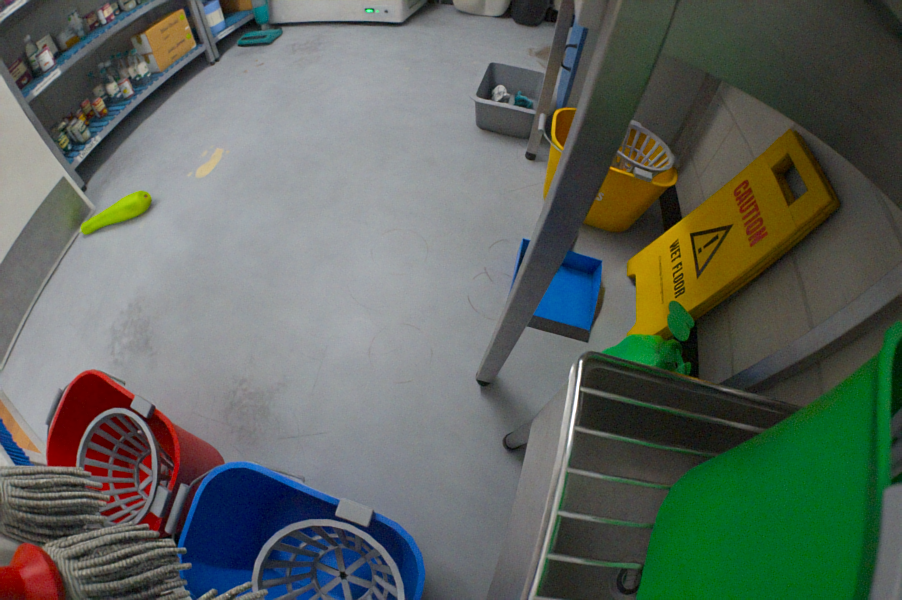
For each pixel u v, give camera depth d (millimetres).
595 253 1002
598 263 916
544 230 348
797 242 427
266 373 830
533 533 320
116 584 212
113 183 1219
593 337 874
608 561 256
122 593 221
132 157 1302
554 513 282
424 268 973
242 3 1792
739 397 327
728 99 696
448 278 958
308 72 1554
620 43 175
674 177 820
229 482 522
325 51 1681
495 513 682
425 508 690
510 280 955
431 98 1392
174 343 863
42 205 865
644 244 1023
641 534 430
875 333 243
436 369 838
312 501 687
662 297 762
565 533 442
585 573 410
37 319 892
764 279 538
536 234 369
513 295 468
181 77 1692
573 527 445
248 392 806
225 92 1514
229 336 876
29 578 128
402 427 774
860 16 66
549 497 299
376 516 466
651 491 461
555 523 277
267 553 417
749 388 466
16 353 821
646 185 822
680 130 891
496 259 988
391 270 970
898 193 133
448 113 1334
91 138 1162
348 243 1015
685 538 203
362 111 1347
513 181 1140
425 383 822
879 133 116
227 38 1966
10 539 181
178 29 1382
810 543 86
